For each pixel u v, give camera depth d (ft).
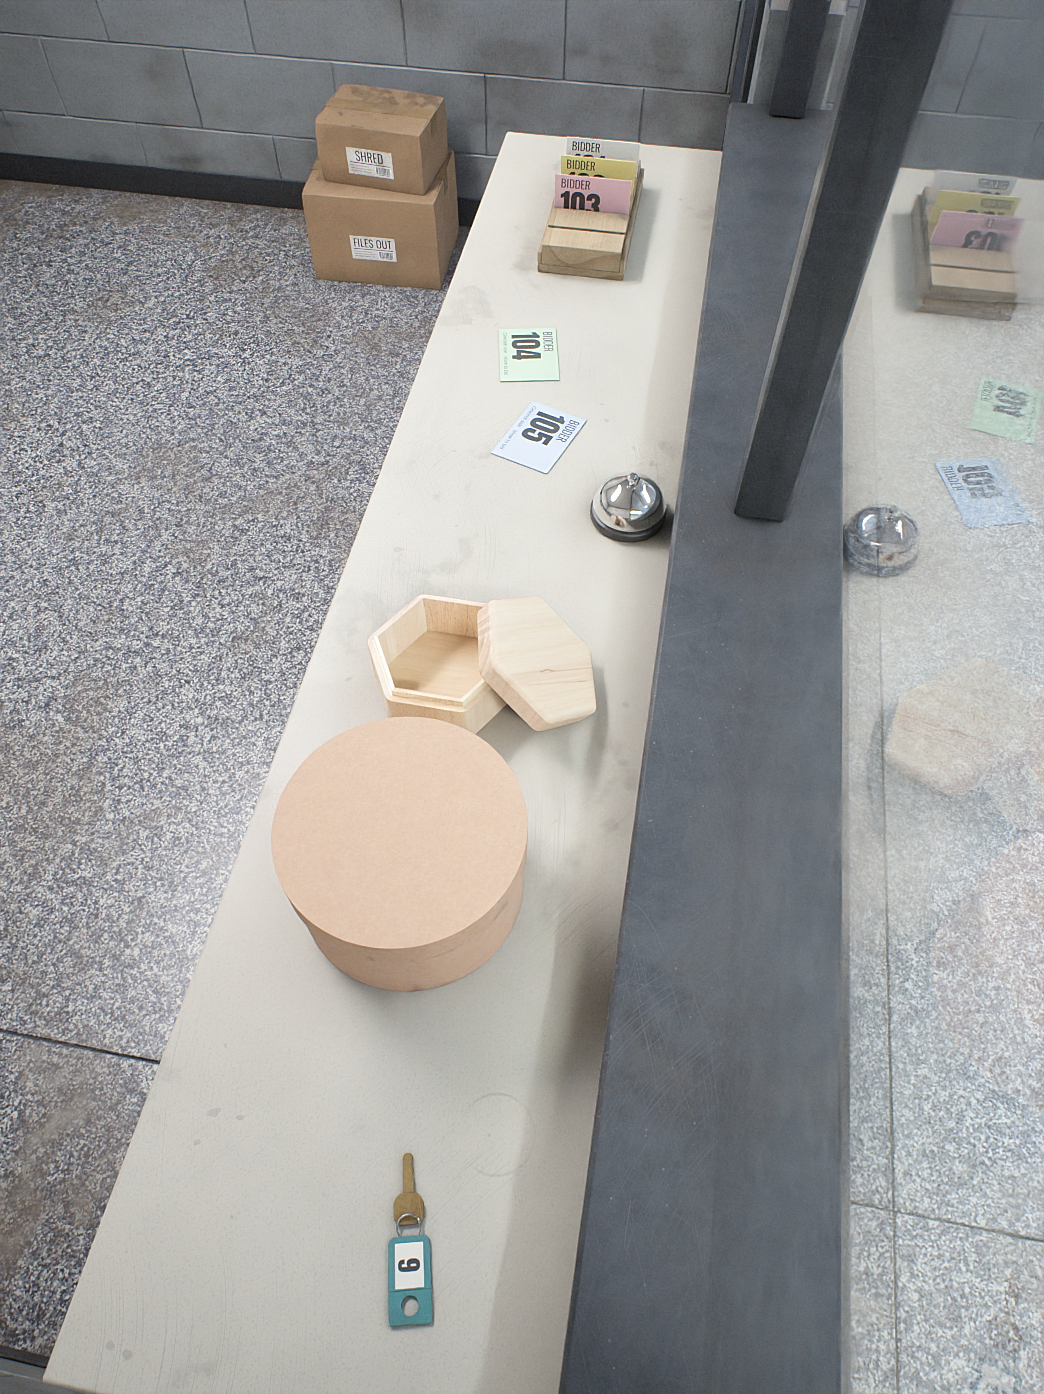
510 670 2.848
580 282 4.374
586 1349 2.025
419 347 8.891
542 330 4.173
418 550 3.492
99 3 8.848
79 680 6.867
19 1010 5.595
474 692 2.932
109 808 6.309
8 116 9.911
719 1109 2.281
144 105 9.555
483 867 2.414
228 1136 2.422
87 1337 2.192
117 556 7.508
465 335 4.168
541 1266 2.264
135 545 7.570
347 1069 2.509
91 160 10.146
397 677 3.162
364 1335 2.192
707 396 3.671
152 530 7.656
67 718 6.692
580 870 2.809
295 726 3.084
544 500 3.626
